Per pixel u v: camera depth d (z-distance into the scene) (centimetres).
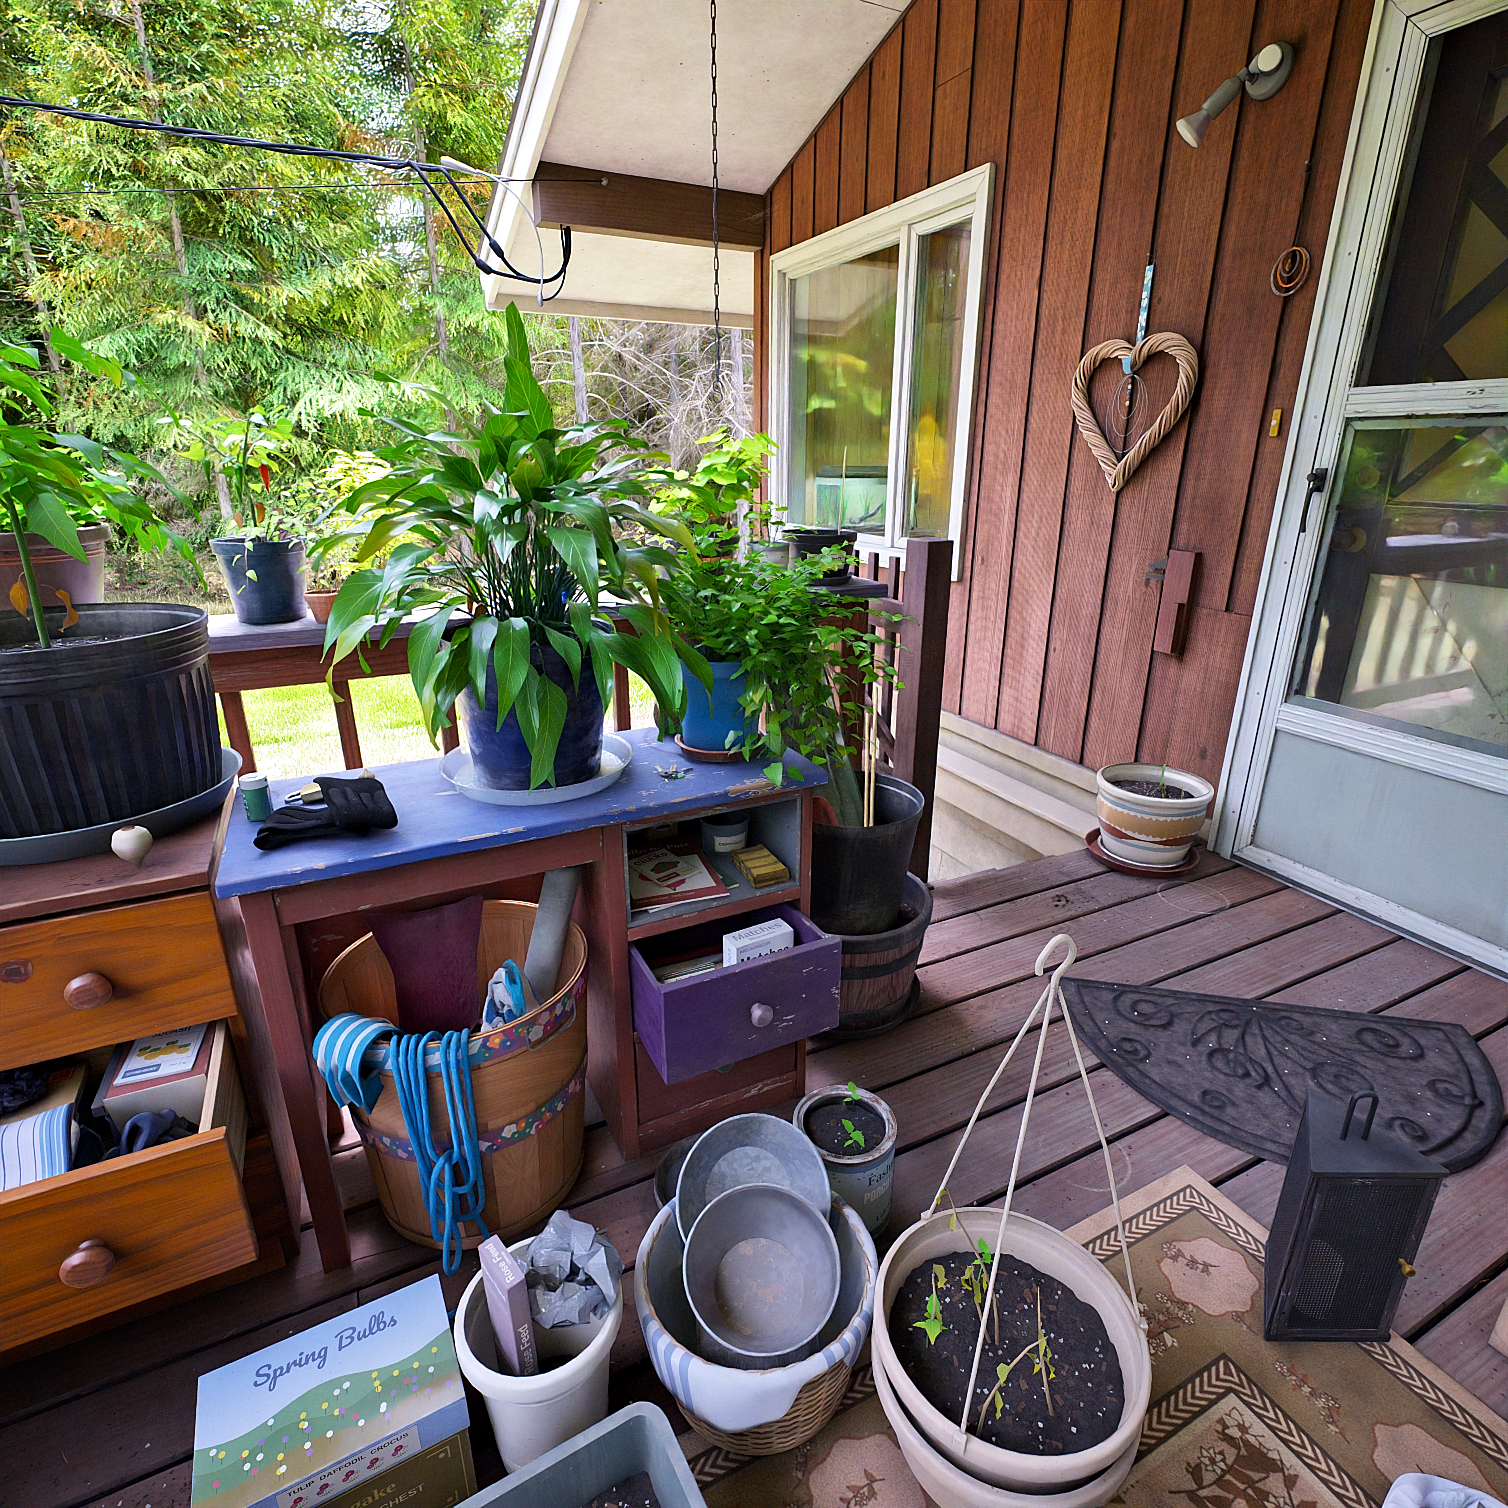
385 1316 98.8
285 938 120.2
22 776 99.4
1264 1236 128.7
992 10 286.7
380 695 723.0
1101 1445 80.9
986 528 325.9
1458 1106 154.7
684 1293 114.5
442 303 1364.9
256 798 114.7
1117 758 285.8
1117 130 251.5
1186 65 230.2
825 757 184.4
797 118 378.0
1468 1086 159.3
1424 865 204.6
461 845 110.9
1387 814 210.3
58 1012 99.8
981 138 299.4
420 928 128.2
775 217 429.8
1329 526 213.1
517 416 102.7
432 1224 114.6
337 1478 85.1
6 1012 97.3
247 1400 89.9
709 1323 98.6
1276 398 221.8
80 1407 105.6
